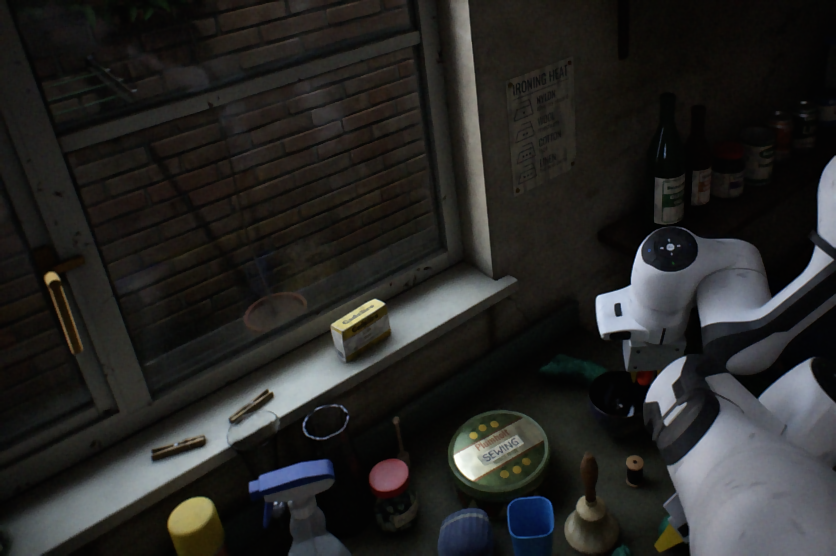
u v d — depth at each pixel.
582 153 1.430
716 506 0.416
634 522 1.135
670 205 1.443
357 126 2.991
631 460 1.185
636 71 1.463
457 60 1.232
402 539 1.139
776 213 2.048
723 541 0.391
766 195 1.612
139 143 2.462
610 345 1.491
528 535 1.096
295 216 2.932
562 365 1.383
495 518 1.153
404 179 3.231
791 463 0.437
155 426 1.112
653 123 1.551
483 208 1.326
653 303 0.987
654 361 1.126
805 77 1.923
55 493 1.015
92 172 2.394
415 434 1.323
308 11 2.717
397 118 3.107
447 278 1.392
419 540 1.136
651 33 1.458
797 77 1.895
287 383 1.173
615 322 1.059
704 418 0.549
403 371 1.292
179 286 2.706
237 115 2.659
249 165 2.741
